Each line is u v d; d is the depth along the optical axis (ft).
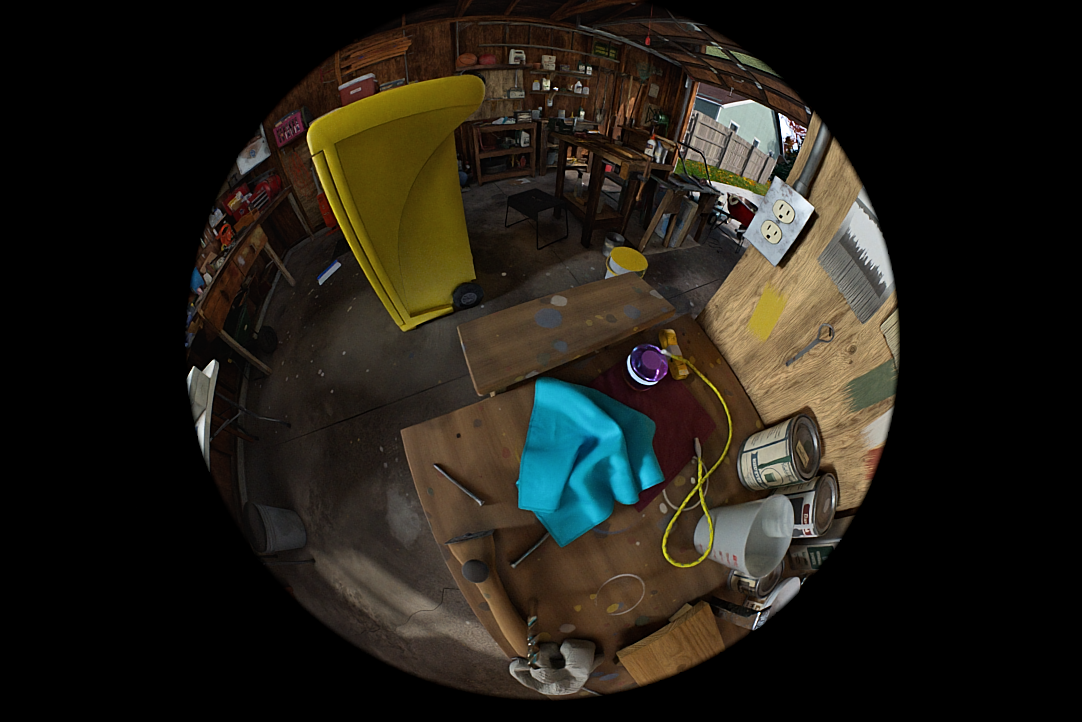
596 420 0.962
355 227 2.414
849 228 0.268
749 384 1.158
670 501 0.878
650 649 0.325
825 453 0.587
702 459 0.980
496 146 7.777
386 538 2.484
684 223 6.043
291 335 4.361
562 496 0.901
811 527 0.374
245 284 3.379
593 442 1.025
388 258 3.150
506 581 0.678
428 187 2.650
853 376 0.442
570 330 1.112
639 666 0.263
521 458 0.962
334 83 2.475
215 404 1.879
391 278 3.462
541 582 0.683
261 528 1.045
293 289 5.333
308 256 6.325
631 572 0.697
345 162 1.679
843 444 0.468
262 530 1.034
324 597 1.283
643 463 0.868
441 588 2.158
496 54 4.598
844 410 0.490
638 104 8.200
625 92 7.452
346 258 6.026
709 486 0.899
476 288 4.562
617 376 1.218
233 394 2.765
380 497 2.859
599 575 0.700
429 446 0.988
